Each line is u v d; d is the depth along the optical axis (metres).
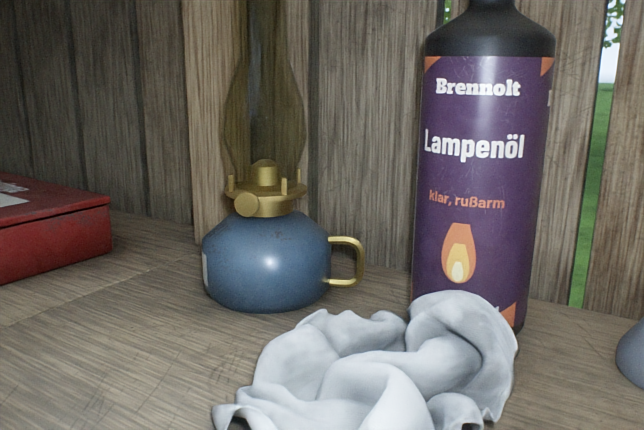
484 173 0.328
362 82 0.504
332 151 0.538
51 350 0.354
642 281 0.415
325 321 0.335
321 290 0.426
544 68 0.319
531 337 0.376
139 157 0.696
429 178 0.352
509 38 0.307
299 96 0.545
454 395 0.241
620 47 0.389
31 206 0.485
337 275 0.487
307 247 0.409
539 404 0.300
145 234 0.602
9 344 0.360
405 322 0.334
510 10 0.327
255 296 0.400
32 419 0.283
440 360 0.269
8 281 0.458
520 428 0.280
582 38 0.401
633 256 0.415
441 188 0.344
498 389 0.262
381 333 0.325
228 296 0.407
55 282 0.466
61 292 0.445
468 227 0.339
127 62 0.669
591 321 0.400
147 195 0.714
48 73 0.758
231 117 0.533
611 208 0.416
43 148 0.805
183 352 0.353
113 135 0.714
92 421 0.283
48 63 0.753
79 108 0.753
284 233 0.408
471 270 0.345
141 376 0.325
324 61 0.521
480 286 0.347
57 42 0.733
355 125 0.518
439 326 0.296
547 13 0.410
